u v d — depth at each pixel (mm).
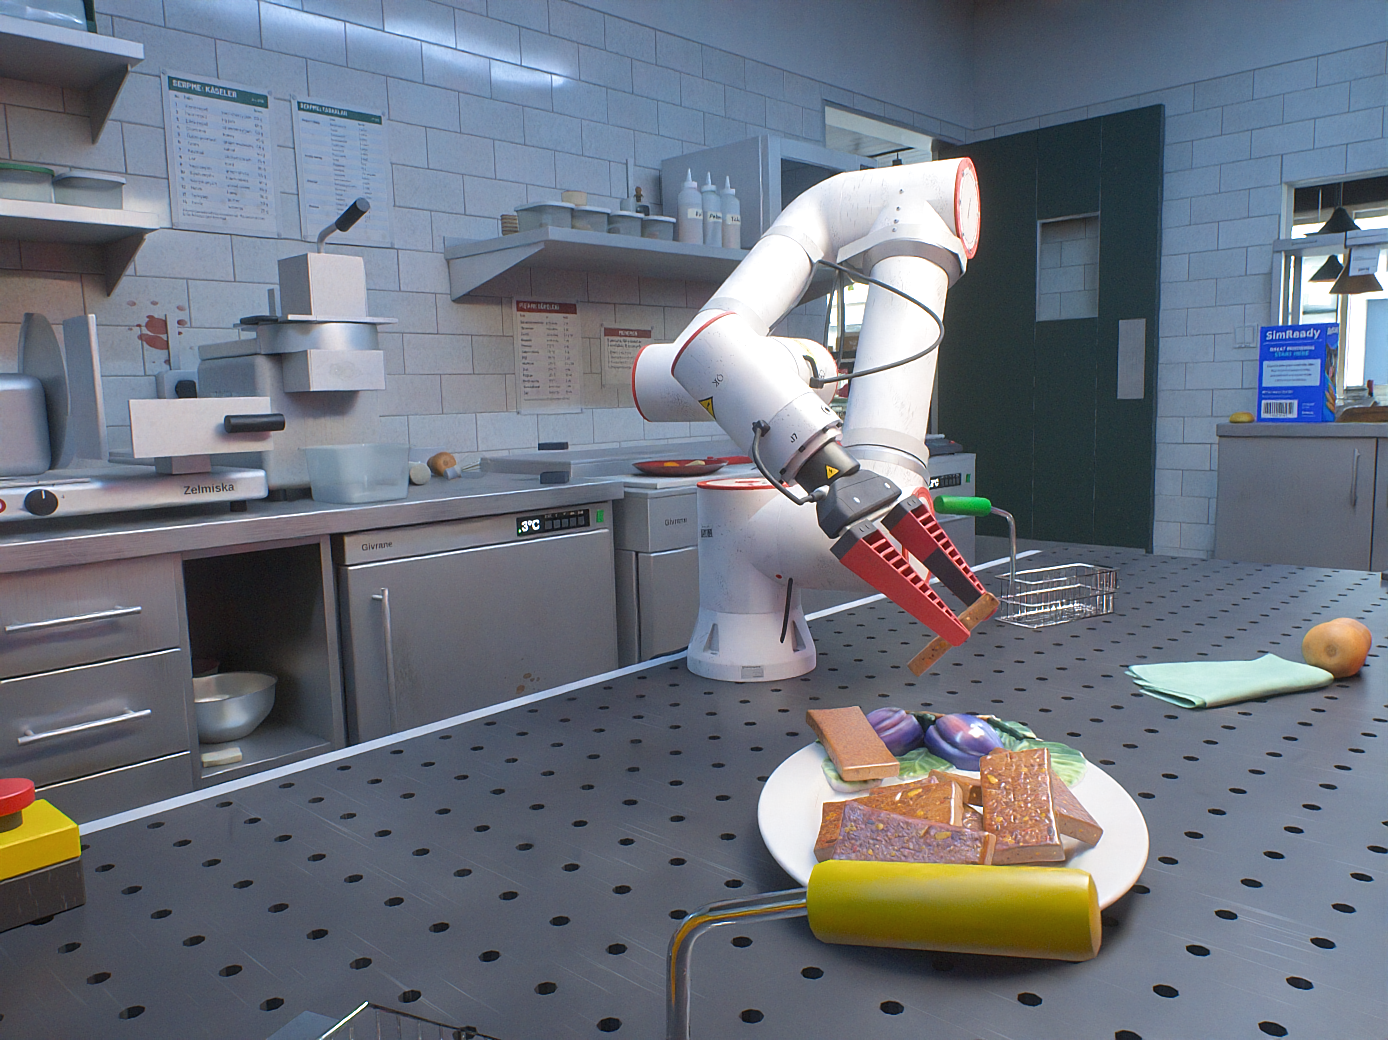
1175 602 1480
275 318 1813
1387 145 3455
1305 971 551
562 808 797
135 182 2140
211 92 2229
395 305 2578
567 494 2098
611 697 1088
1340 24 3512
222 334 2284
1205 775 828
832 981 554
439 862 709
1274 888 642
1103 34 4055
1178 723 956
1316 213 8133
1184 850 697
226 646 2112
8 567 1411
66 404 1672
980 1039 501
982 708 1016
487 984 560
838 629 1369
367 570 1815
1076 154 4039
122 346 2143
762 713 1019
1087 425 4126
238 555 2019
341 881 685
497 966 577
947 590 1613
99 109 2030
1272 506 3336
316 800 833
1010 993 538
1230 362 3864
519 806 803
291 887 678
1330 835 714
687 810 787
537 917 630
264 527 1659
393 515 1822
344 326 1865
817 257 1226
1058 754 798
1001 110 4379
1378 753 866
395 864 708
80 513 1563
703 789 827
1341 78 3524
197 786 1651
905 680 1121
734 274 1155
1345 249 3612
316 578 1795
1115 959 567
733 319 895
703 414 1019
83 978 576
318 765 906
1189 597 1512
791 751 909
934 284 1184
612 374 3094
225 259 2278
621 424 3139
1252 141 3733
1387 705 993
